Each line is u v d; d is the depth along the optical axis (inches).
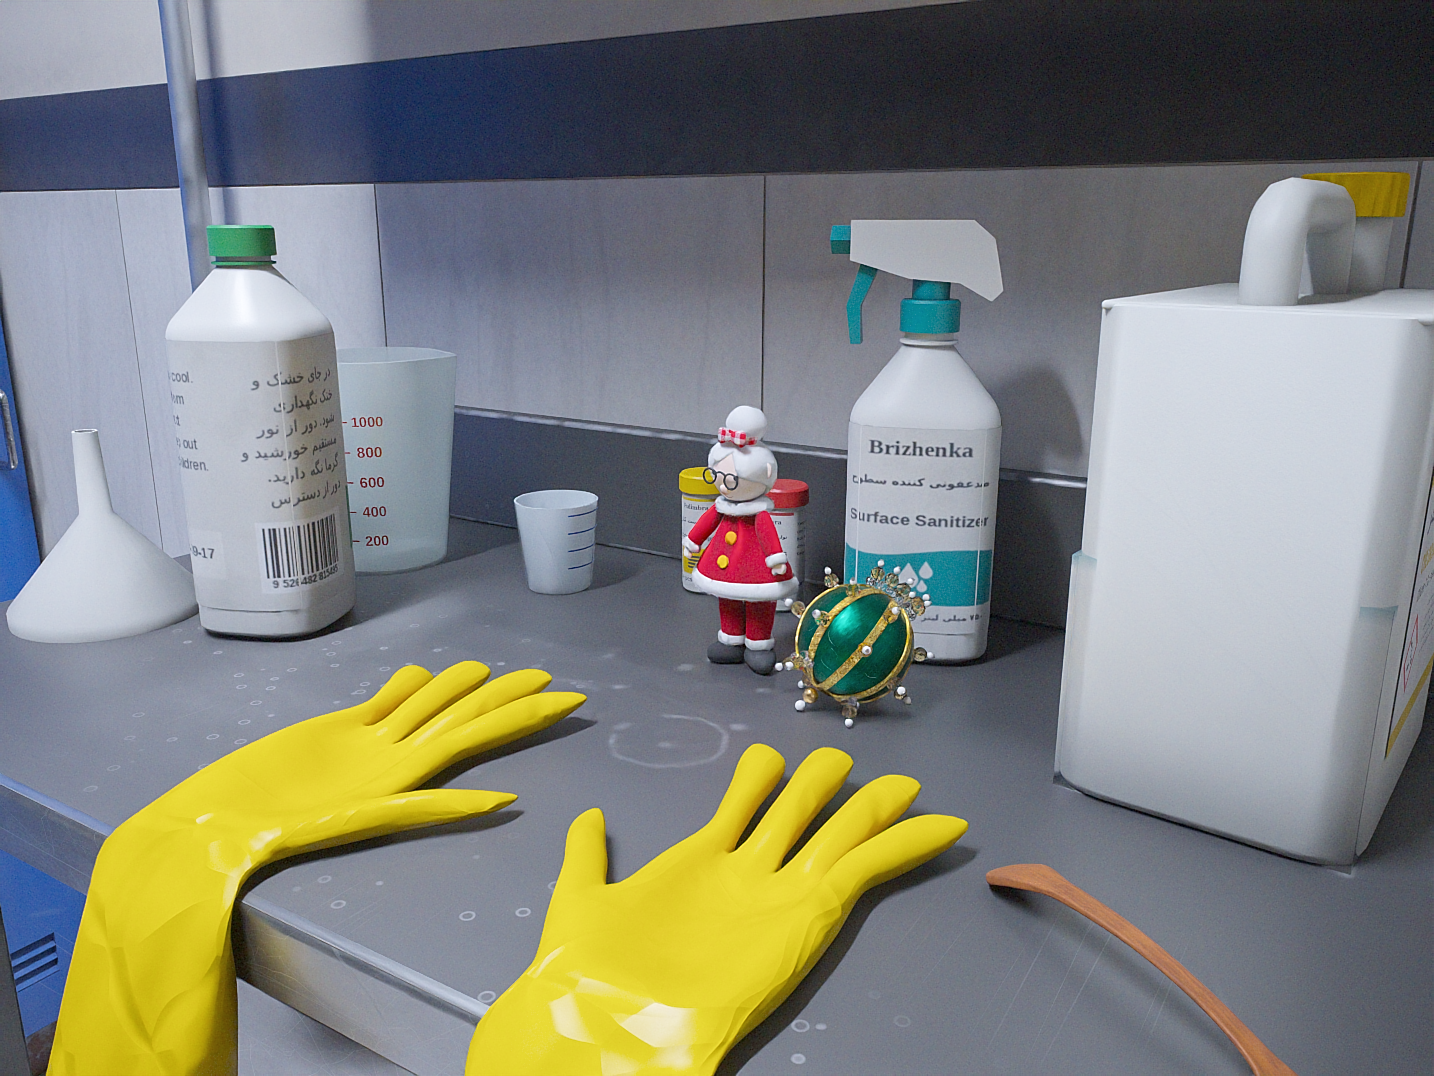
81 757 22.48
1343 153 24.52
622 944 15.82
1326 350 16.92
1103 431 19.38
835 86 30.26
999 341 29.44
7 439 53.91
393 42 38.20
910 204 29.90
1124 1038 14.78
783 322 32.66
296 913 17.43
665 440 34.80
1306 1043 14.69
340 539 29.56
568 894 16.59
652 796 20.97
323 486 28.57
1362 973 16.06
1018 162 28.18
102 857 19.09
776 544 25.57
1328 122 24.54
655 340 35.17
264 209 43.40
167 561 30.76
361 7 38.62
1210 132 25.79
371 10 38.41
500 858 18.93
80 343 52.12
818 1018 15.14
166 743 23.08
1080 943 16.72
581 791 21.16
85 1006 18.31
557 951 15.49
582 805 20.65
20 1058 31.26
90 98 47.62
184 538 51.16
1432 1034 14.85
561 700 23.33
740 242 32.83
